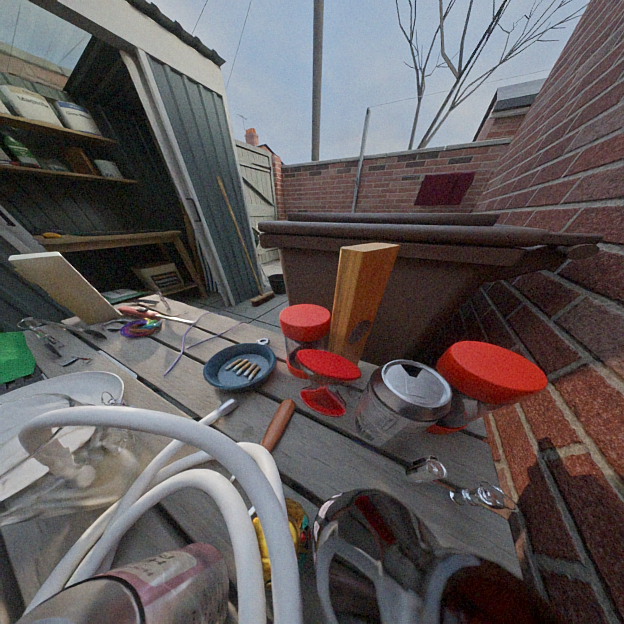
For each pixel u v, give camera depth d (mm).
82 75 1056
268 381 306
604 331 234
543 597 188
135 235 1349
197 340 404
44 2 638
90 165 1242
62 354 361
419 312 403
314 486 188
